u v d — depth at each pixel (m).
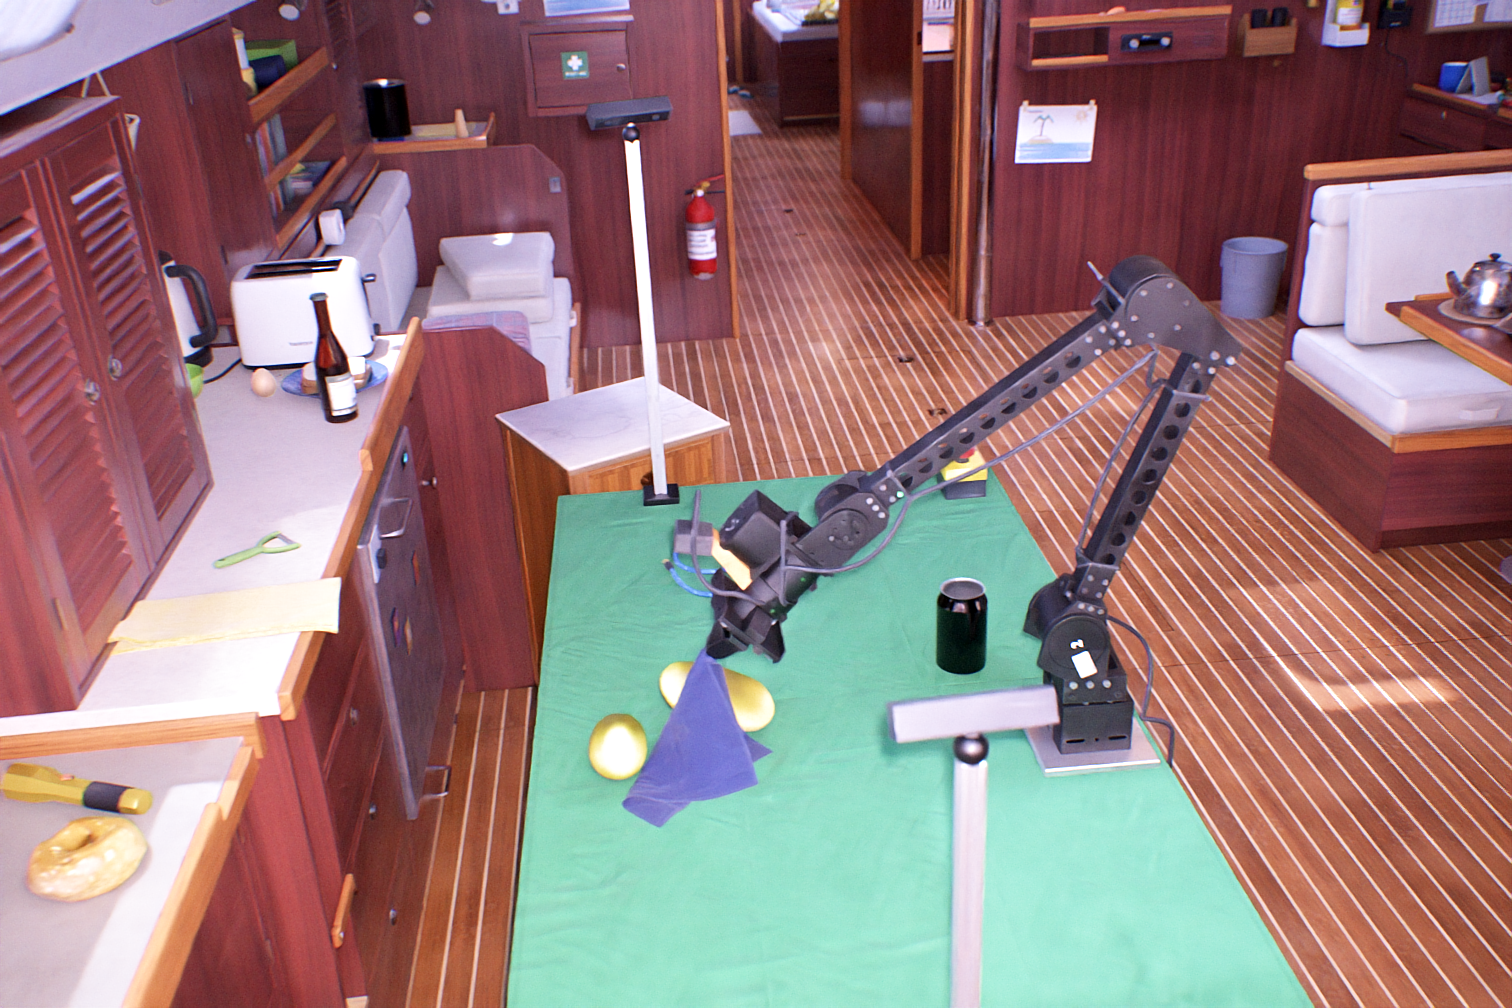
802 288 6.094
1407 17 5.209
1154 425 1.483
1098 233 5.503
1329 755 2.921
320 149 4.123
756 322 5.694
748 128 9.471
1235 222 5.544
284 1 3.856
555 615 1.986
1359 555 3.694
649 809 1.575
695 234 5.217
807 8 10.050
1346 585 3.555
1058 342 1.451
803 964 1.352
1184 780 2.864
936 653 1.806
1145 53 5.053
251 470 2.264
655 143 5.173
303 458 2.300
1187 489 4.100
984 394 1.477
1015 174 5.366
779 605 1.533
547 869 1.494
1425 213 3.729
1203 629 3.391
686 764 1.617
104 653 1.730
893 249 6.598
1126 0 5.133
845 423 4.674
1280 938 2.456
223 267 2.818
